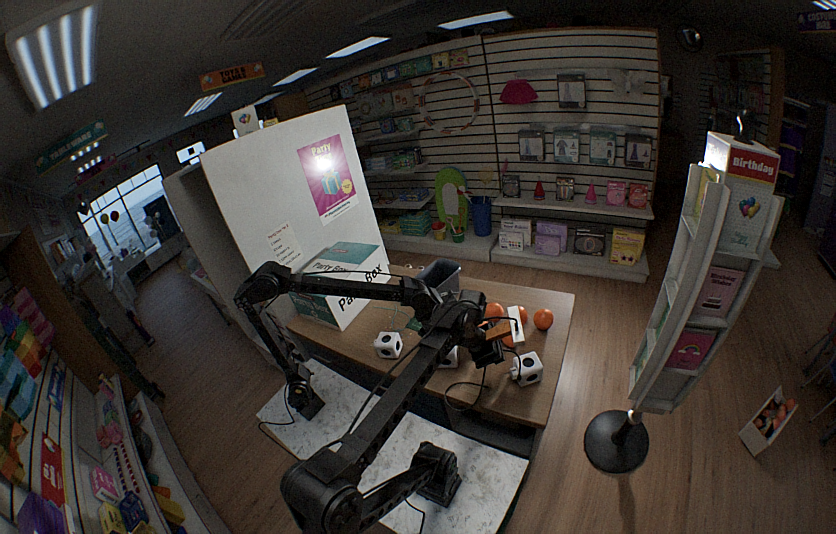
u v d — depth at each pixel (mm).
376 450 333
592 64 1886
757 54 1124
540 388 811
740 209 436
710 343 638
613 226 2609
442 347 486
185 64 1981
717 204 484
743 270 506
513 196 2757
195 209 1576
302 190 1301
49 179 1706
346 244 1447
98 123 1340
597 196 2509
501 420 1119
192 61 2015
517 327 592
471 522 547
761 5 903
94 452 738
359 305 1274
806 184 2339
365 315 1254
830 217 1295
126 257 4453
